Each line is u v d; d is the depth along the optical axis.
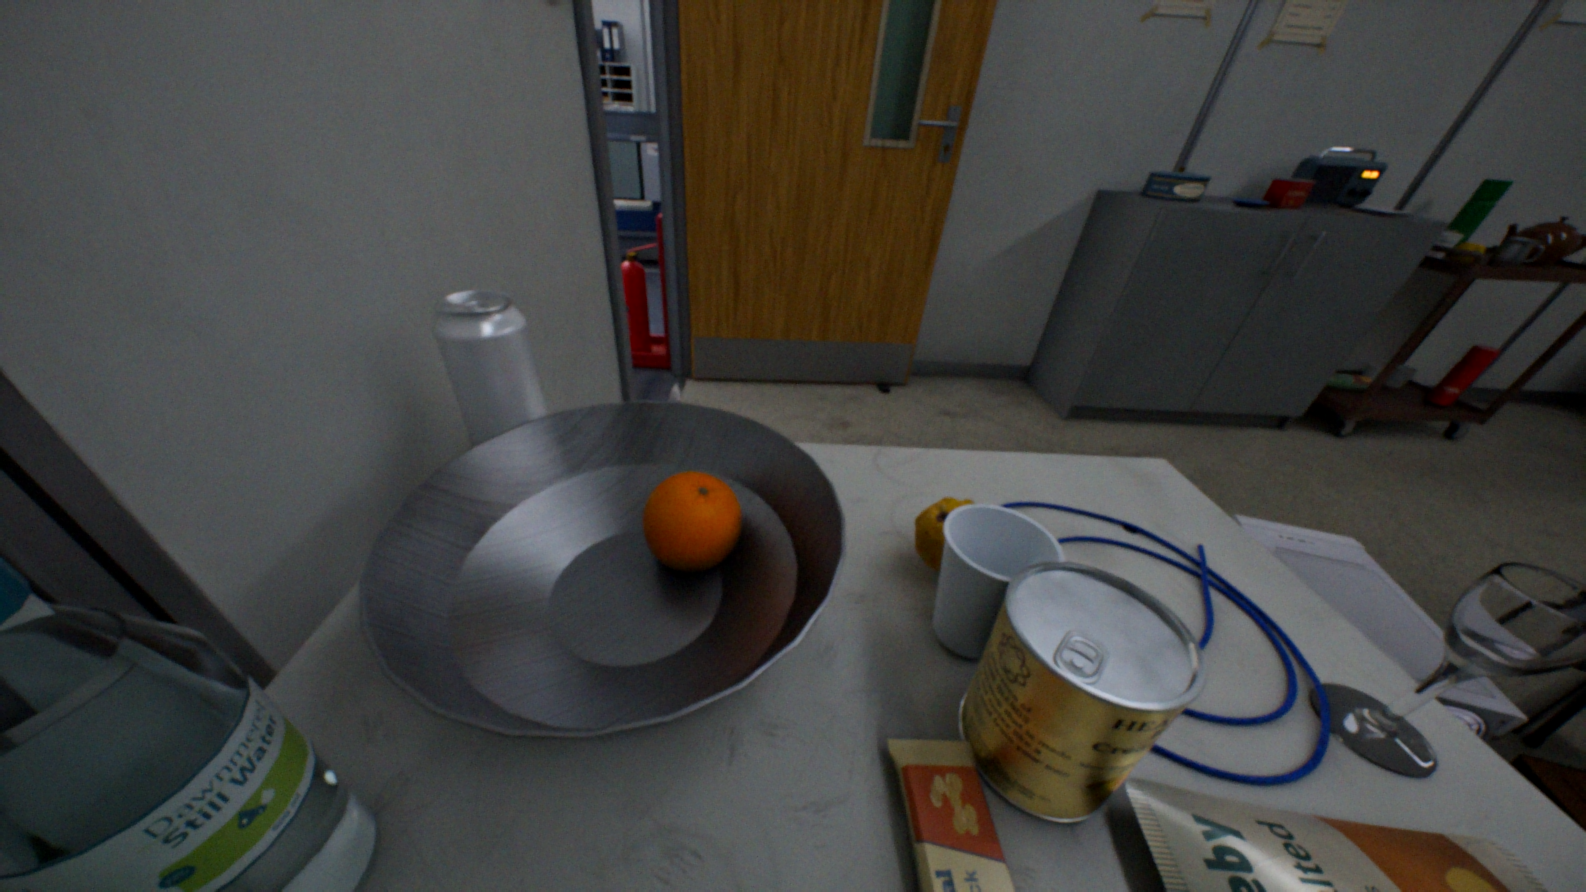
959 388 2.381
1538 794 0.287
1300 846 0.233
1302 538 1.003
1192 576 0.415
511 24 0.600
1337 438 2.163
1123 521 0.462
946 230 2.115
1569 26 1.729
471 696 0.255
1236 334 1.927
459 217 0.514
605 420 0.435
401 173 0.429
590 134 0.880
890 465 0.525
